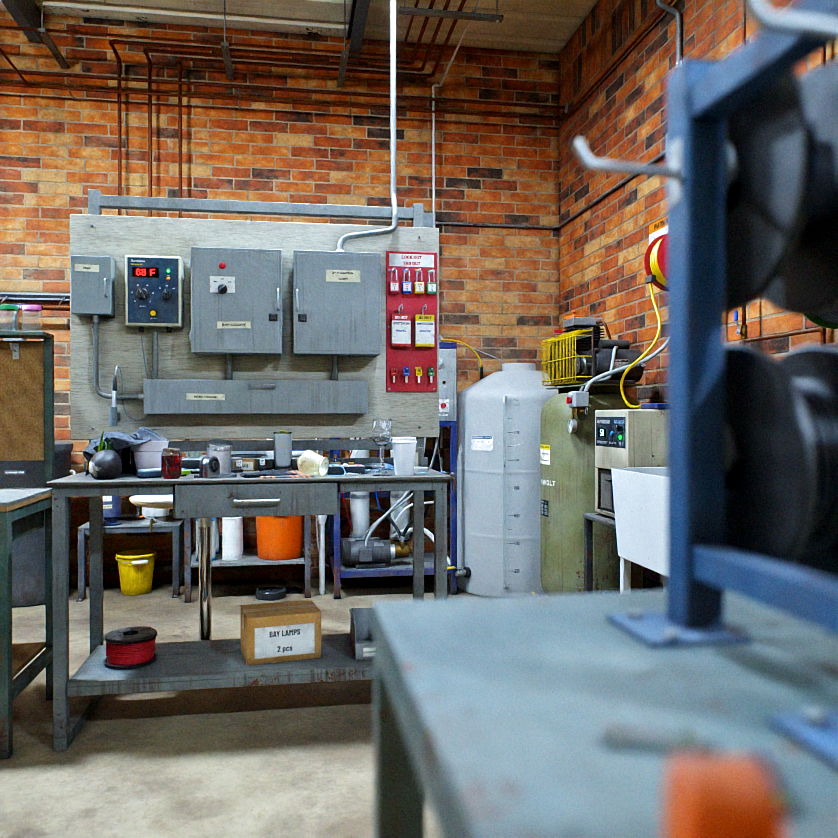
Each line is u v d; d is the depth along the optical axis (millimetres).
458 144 5217
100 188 4846
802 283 774
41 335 2816
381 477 2607
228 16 4846
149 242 2931
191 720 2715
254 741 2539
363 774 2304
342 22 4949
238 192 4983
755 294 708
